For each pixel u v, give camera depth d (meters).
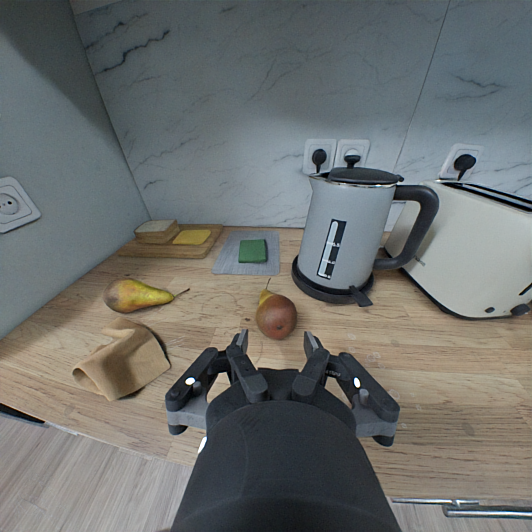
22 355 0.251
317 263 0.313
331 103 0.387
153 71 0.380
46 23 0.281
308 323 0.299
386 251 0.449
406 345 0.260
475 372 0.222
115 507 0.600
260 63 0.357
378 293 0.350
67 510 0.575
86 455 0.725
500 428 0.171
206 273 0.416
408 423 0.185
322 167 0.469
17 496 0.585
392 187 0.231
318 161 0.439
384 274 0.397
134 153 0.506
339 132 0.421
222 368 0.142
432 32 0.291
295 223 0.594
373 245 0.276
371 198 0.230
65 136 0.356
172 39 0.342
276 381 0.110
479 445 0.162
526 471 0.141
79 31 0.337
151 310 0.328
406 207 0.381
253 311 0.323
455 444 0.166
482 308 0.261
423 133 0.397
